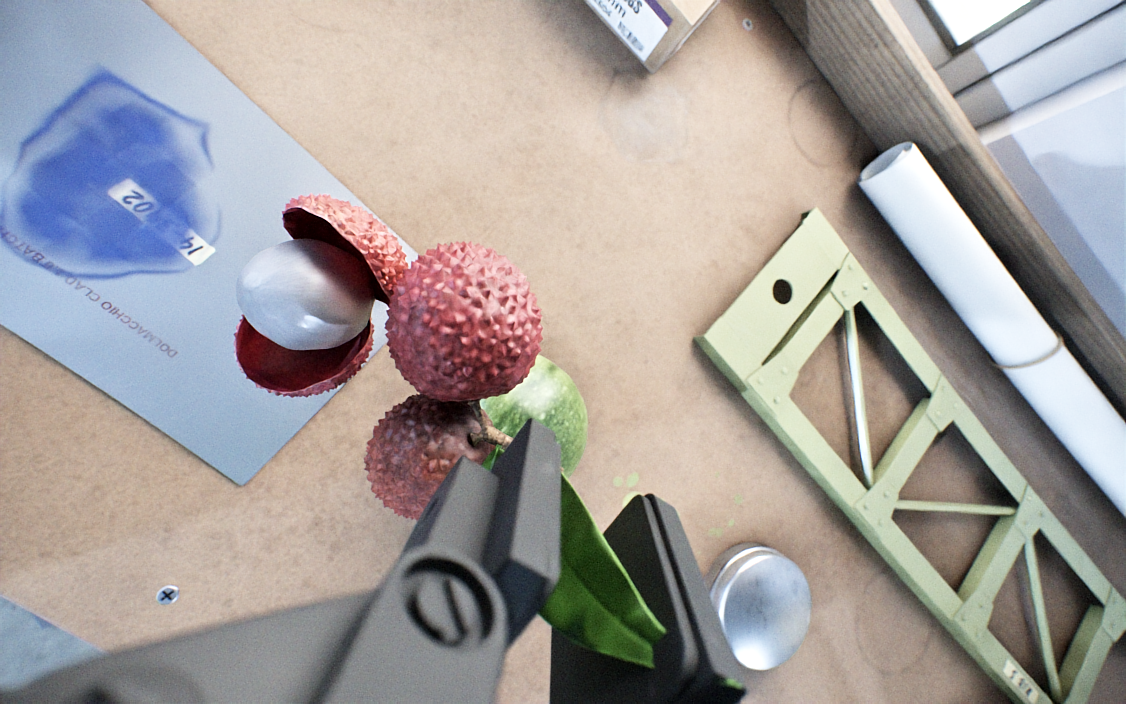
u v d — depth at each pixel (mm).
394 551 297
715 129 387
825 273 397
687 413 367
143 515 258
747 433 384
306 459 284
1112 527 525
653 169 367
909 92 391
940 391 432
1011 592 473
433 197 314
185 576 263
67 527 249
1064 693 467
